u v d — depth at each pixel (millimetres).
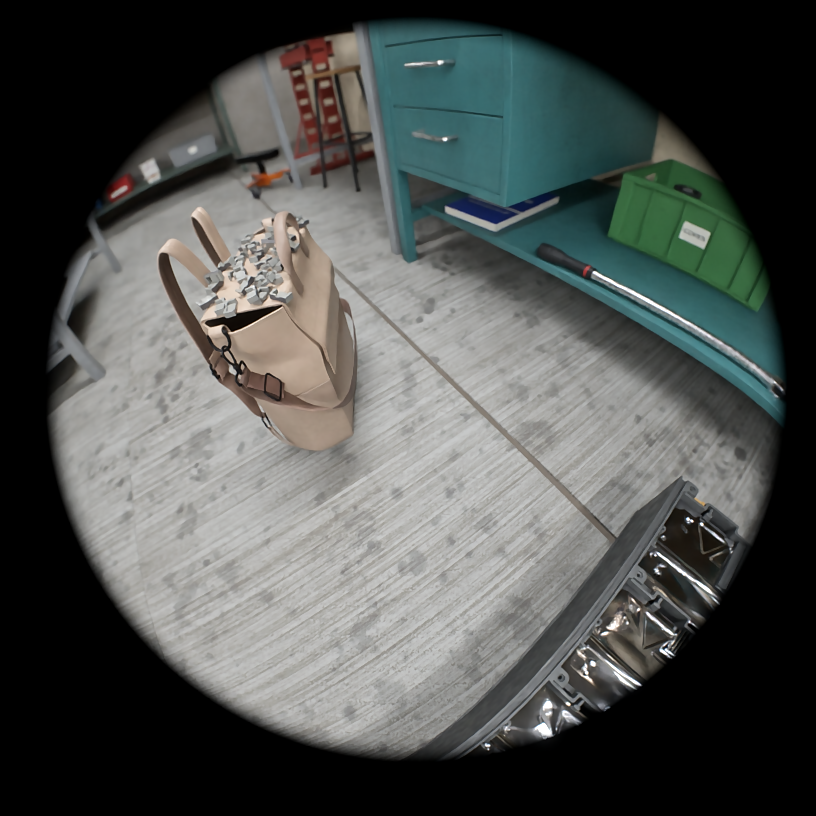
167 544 598
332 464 683
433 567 537
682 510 415
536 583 502
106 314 1258
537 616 471
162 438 776
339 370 638
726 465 573
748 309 585
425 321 950
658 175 743
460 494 613
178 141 2530
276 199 1854
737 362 493
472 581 516
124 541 604
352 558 559
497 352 839
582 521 554
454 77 573
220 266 517
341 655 463
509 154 584
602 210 909
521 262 1099
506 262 1108
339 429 662
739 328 553
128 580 549
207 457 726
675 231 646
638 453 620
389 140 868
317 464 687
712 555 369
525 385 761
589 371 766
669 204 625
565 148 647
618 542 494
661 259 700
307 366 524
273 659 463
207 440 757
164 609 515
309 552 572
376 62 716
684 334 557
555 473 617
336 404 612
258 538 595
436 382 796
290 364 511
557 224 867
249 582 544
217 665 455
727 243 560
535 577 508
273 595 528
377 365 856
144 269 1494
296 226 542
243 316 572
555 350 822
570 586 491
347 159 2147
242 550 583
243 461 710
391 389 797
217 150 2479
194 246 1567
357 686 433
